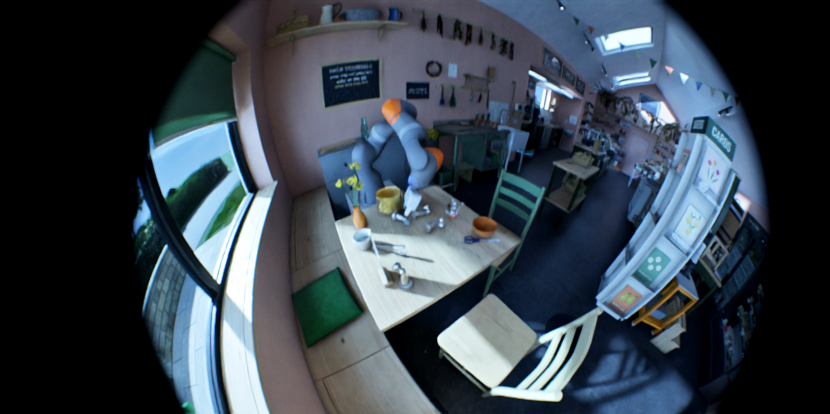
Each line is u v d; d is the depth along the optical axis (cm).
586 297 142.6
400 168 202.4
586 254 186.0
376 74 143.9
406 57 148.1
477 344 76.4
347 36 92.3
